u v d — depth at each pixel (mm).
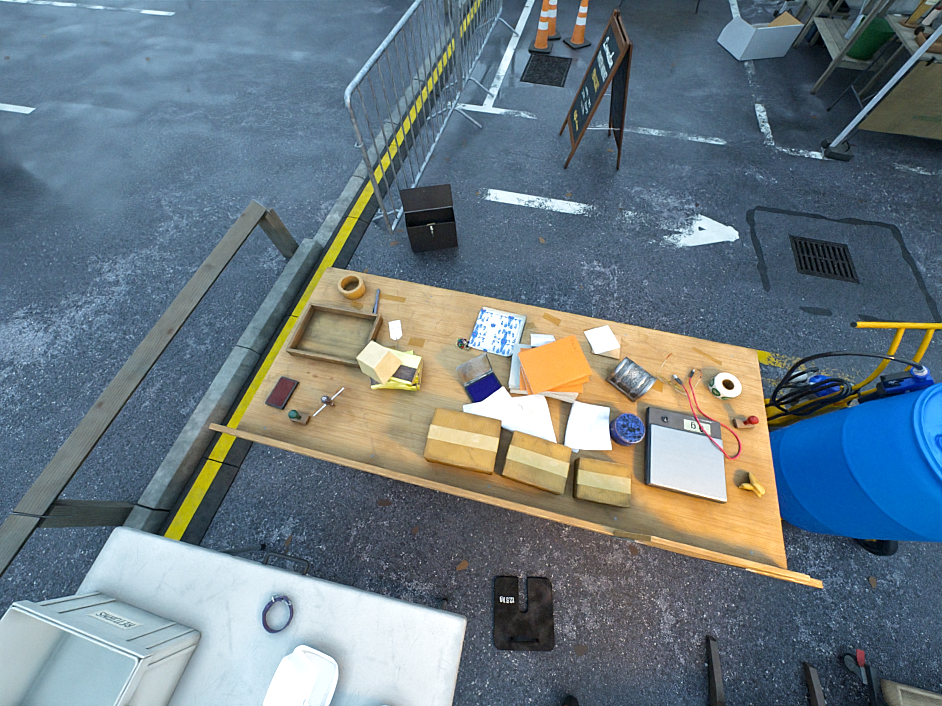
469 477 1083
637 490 1063
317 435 1146
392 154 3078
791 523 1642
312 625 991
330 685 918
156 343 1721
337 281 1441
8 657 855
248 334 2170
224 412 2007
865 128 2981
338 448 1126
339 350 1284
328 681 931
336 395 1185
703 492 1021
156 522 1727
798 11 4109
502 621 1558
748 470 1088
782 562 972
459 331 1327
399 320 1350
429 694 921
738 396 1201
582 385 1223
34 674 918
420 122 3350
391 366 1114
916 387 1280
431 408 1187
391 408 1187
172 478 1780
